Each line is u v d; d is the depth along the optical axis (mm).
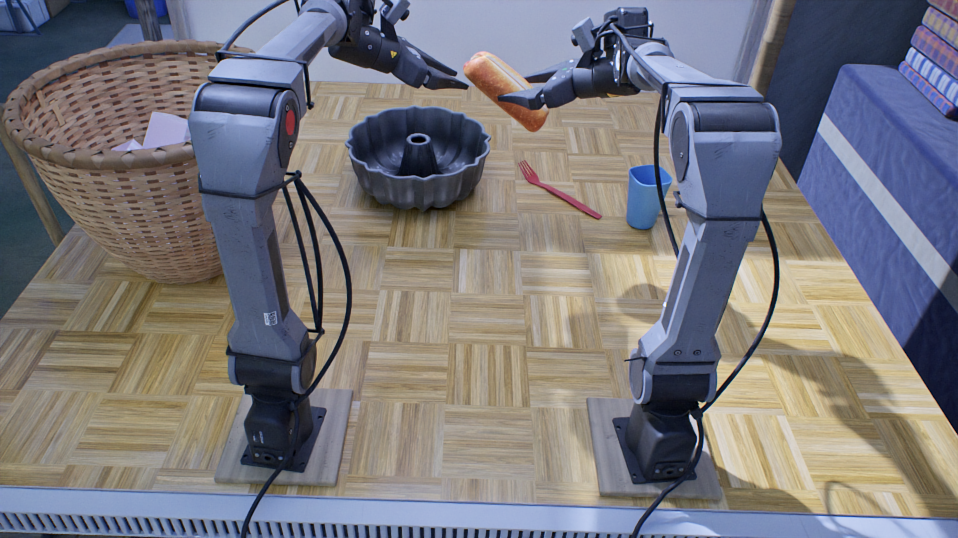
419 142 1308
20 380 945
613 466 851
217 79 658
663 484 833
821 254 1208
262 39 1630
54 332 1016
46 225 1738
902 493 844
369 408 923
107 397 926
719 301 702
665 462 814
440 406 929
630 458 856
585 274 1150
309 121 1532
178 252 1005
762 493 839
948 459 884
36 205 1701
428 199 1229
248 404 910
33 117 1013
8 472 835
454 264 1161
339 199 1300
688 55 1632
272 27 1612
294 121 667
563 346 1021
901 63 2003
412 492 828
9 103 951
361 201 1297
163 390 938
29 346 994
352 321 1050
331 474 832
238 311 728
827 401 953
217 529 816
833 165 2090
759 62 2278
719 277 681
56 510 802
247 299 714
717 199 635
